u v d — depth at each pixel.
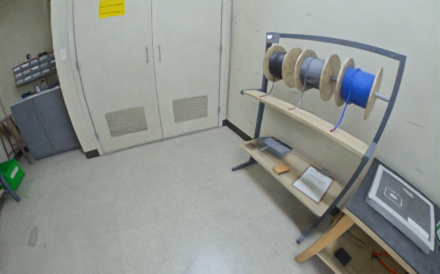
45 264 0.423
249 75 1.547
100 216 0.914
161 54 1.395
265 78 1.087
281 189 1.242
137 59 1.307
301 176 0.942
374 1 0.359
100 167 1.382
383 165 0.563
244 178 1.368
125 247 0.754
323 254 0.565
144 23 1.158
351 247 0.548
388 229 0.272
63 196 0.976
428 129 0.307
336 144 0.885
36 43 0.967
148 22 1.170
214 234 0.909
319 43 0.799
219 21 1.469
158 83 1.530
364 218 0.344
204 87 1.806
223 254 0.785
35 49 0.995
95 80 1.190
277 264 0.701
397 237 0.229
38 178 1.061
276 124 1.386
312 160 1.097
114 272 0.588
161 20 1.215
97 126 1.398
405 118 0.431
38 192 0.913
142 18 1.123
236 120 1.983
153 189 1.220
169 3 1.152
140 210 1.027
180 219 0.998
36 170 1.150
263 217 1.016
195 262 0.734
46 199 0.884
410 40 0.283
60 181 1.115
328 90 0.688
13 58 0.810
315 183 0.878
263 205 1.110
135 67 1.335
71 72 1.022
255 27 1.255
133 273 0.615
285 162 1.082
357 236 0.580
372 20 0.430
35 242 0.512
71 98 1.126
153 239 0.841
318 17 0.721
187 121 1.922
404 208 0.285
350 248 0.545
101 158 1.507
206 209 1.085
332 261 0.515
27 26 0.757
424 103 0.311
